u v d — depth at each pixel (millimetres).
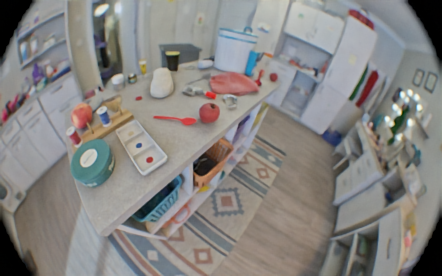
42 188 606
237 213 1086
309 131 2184
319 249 846
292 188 1337
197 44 2597
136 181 269
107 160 242
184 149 358
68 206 689
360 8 610
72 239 506
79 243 522
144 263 648
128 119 388
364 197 798
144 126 390
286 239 943
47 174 746
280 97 2241
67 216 620
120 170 276
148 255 704
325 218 1092
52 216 512
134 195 246
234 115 502
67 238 480
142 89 542
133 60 1888
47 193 619
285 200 1228
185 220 894
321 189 1363
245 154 1569
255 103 598
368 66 1181
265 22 1621
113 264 548
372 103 1386
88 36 880
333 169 1623
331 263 656
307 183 1405
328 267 632
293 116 2321
